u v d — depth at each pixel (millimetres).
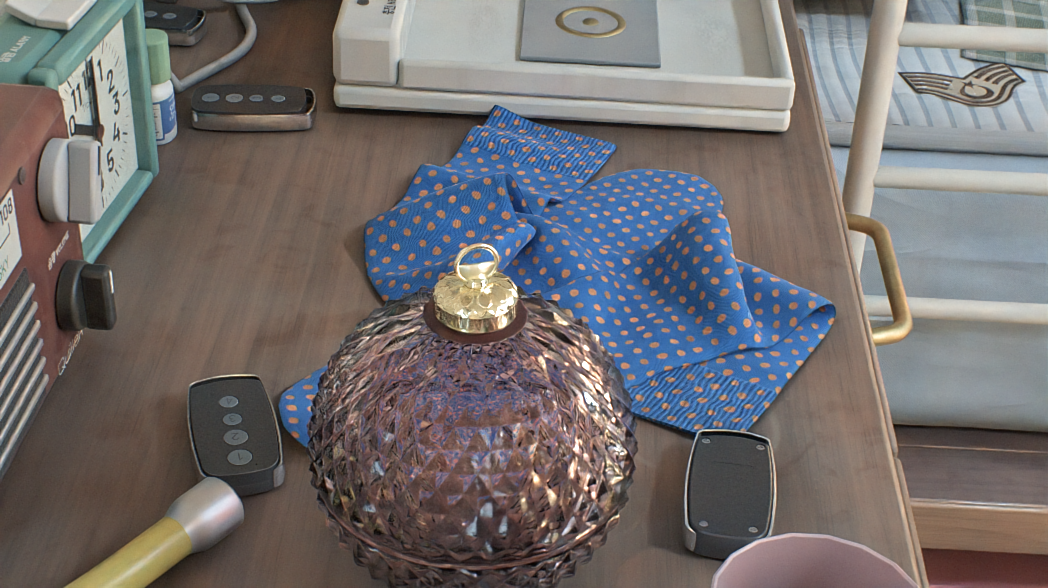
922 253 1359
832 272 819
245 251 818
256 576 634
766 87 913
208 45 1000
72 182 679
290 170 883
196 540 630
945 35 1130
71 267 706
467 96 924
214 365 741
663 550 653
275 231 833
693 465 675
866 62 1146
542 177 881
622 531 661
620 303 785
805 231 850
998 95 1411
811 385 744
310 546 648
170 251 816
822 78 1431
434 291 575
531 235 801
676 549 654
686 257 785
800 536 543
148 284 792
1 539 646
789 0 1081
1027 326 1393
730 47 984
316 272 805
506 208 809
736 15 1021
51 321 700
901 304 906
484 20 1000
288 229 835
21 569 633
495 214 809
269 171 881
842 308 794
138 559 614
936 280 1374
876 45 1134
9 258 645
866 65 1147
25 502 664
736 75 955
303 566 639
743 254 830
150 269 802
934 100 1402
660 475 690
